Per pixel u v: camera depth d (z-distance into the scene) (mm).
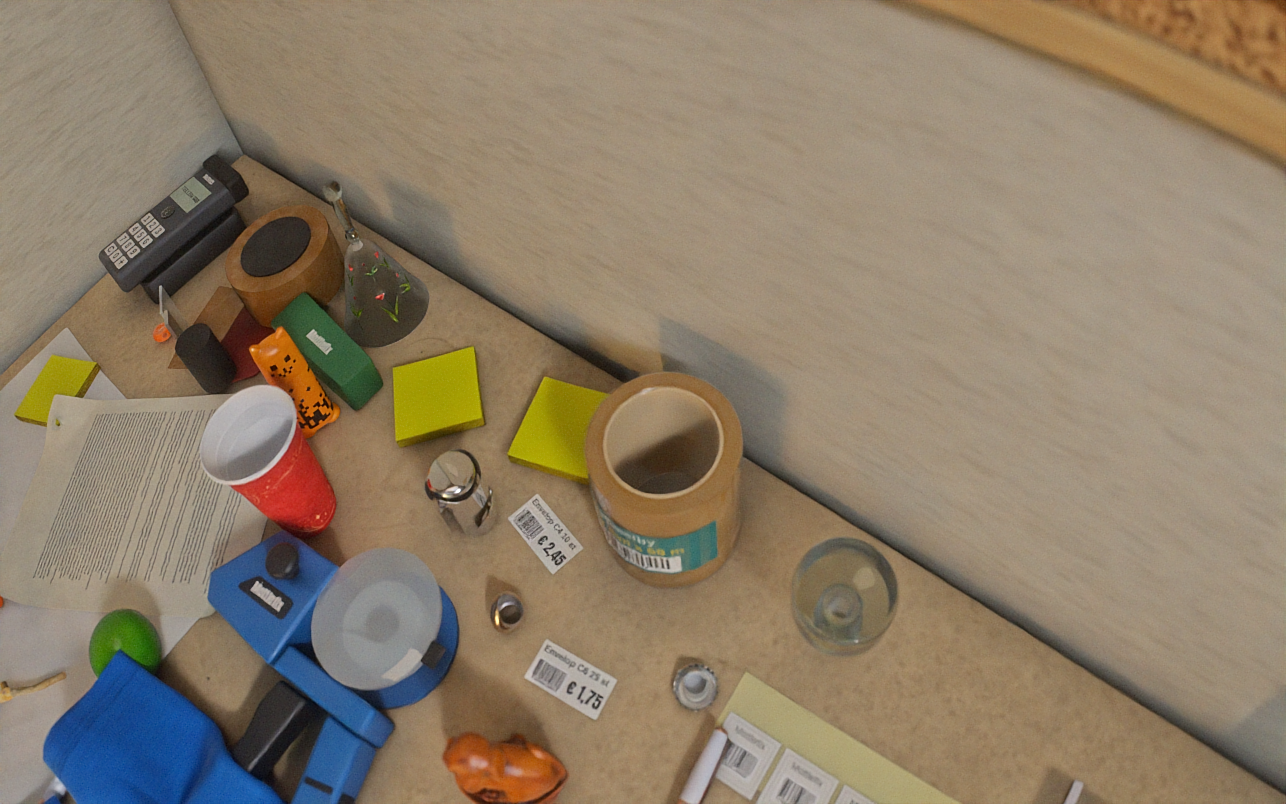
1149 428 358
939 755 491
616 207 535
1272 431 308
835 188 398
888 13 311
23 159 744
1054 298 351
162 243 778
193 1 756
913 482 523
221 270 819
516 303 739
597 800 501
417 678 553
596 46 439
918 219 376
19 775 533
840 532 585
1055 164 306
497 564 600
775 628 551
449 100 576
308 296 726
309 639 557
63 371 754
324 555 618
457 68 541
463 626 576
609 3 409
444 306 749
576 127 503
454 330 731
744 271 493
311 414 664
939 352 427
